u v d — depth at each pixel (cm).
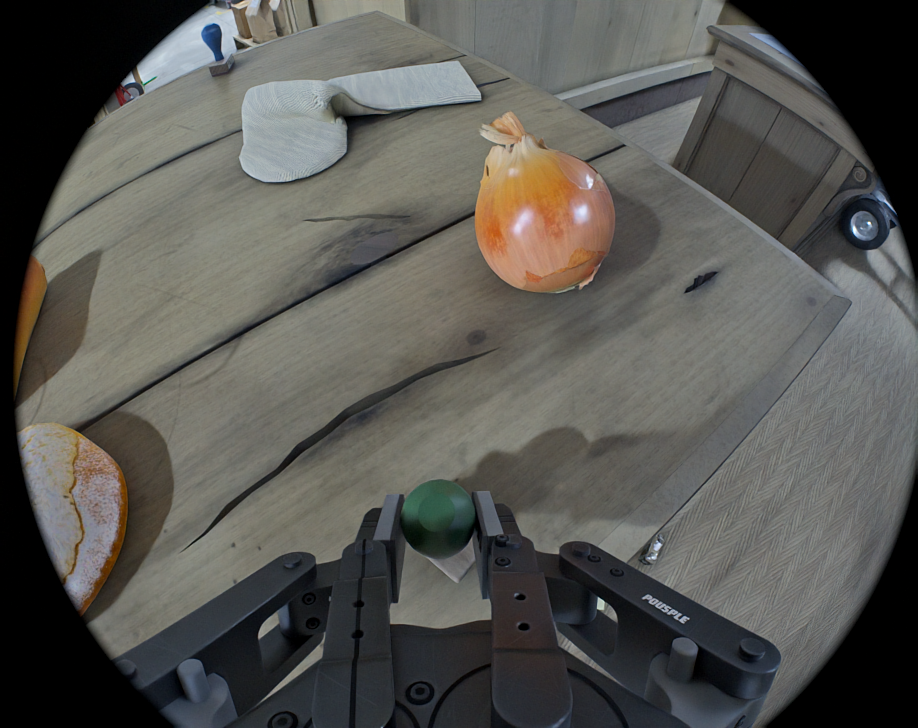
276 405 21.2
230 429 20.5
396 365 22.6
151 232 28.1
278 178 30.3
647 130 205.1
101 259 26.8
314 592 9.8
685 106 223.3
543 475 19.6
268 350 22.9
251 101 31.8
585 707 6.0
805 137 95.3
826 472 112.9
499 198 20.0
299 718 5.6
